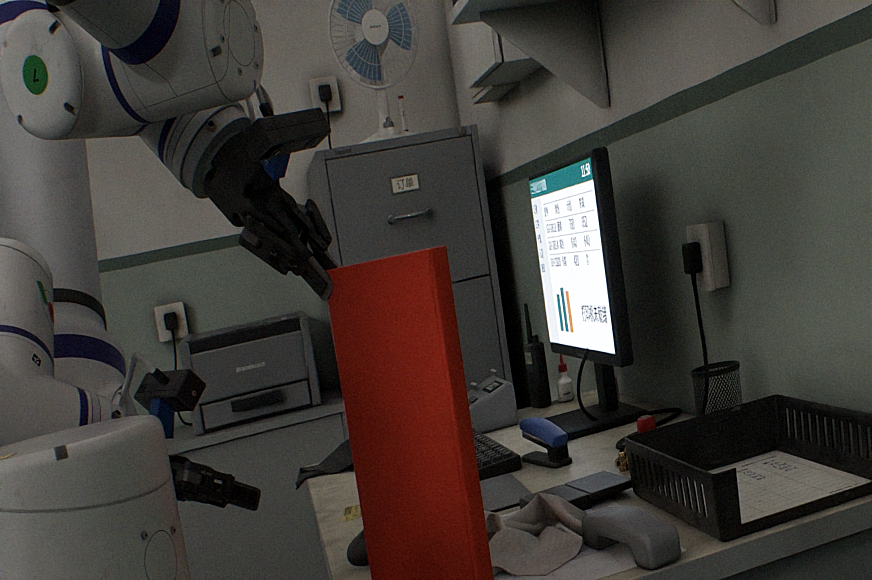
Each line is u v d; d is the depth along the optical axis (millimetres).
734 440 1669
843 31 1410
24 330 1218
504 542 1399
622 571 1279
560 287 2278
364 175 3177
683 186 2003
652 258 2217
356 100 3742
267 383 3318
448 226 3275
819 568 1353
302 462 3331
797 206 1601
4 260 1252
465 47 2855
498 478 1883
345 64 3721
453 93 3859
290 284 3706
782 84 1587
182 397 1281
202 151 1254
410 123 3812
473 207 3298
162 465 888
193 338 3455
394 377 1217
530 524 1464
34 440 906
